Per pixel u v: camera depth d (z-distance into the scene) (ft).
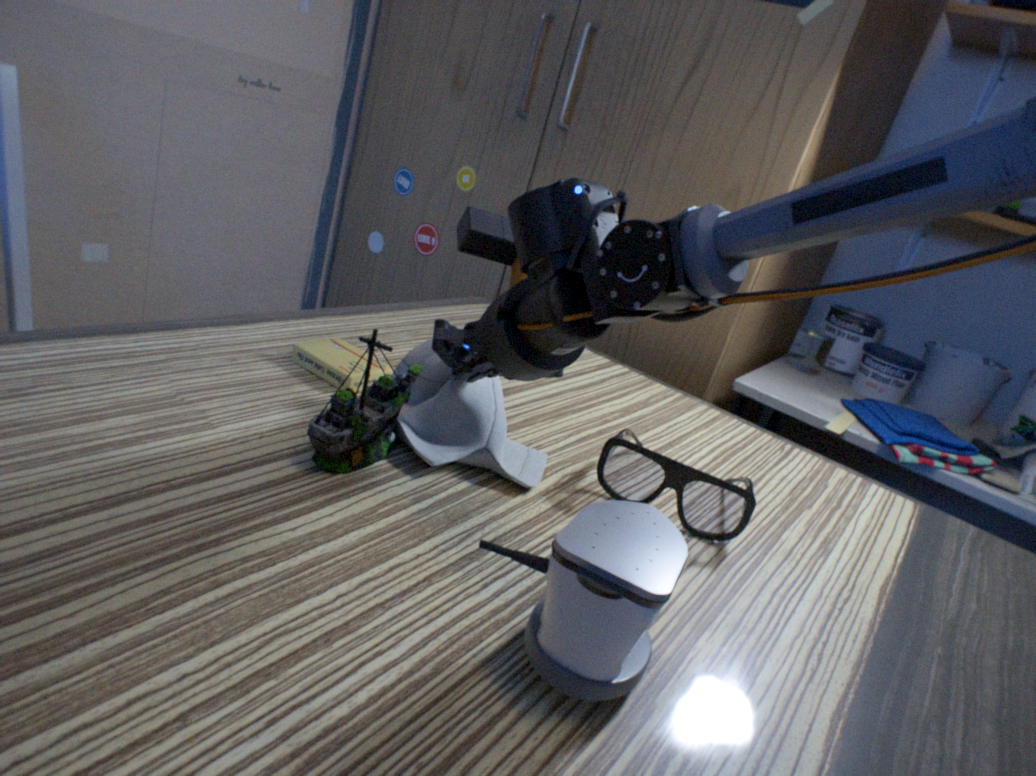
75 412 1.912
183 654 1.296
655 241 1.425
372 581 1.618
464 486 2.120
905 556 2.543
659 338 4.015
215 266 4.606
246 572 1.533
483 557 1.820
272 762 1.153
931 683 1.875
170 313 4.491
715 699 1.578
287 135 4.625
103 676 1.213
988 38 4.311
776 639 1.851
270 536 1.663
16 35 3.287
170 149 4.058
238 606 1.438
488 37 4.311
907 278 1.301
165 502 1.672
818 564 2.294
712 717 1.525
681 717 1.499
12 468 1.636
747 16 3.515
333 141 4.936
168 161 4.078
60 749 1.082
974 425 4.563
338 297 5.342
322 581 1.572
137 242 4.131
